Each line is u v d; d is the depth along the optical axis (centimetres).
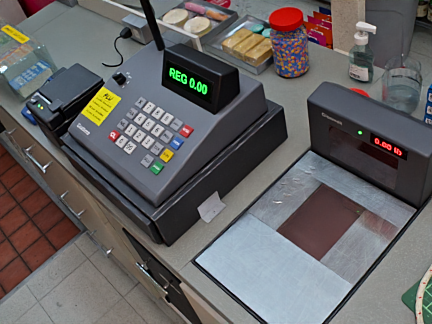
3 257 236.4
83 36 171.4
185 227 101.9
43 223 245.5
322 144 105.0
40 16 192.3
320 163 106.6
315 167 106.2
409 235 89.7
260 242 96.8
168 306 195.7
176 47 104.0
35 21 190.3
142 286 206.9
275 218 99.8
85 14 183.0
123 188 101.4
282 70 127.0
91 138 110.3
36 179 269.1
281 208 101.1
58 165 136.6
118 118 109.3
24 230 245.3
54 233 239.1
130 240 149.1
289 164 108.7
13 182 272.5
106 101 113.8
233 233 99.8
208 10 157.1
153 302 200.4
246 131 104.1
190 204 99.3
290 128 116.1
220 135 98.8
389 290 83.6
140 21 153.3
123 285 209.4
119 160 103.0
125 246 160.6
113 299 205.8
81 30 174.9
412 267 85.3
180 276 97.3
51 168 161.2
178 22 155.3
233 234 99.6
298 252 93.2
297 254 92.9
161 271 141.7
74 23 180.2
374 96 116.7
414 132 85.3
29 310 211.7
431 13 260.8
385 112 90.0
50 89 126.6
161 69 112.2
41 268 225.9
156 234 98.7
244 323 86.2
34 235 241.4
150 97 107.8
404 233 90.3
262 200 103.6
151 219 95.1
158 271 147.5
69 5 191.2
